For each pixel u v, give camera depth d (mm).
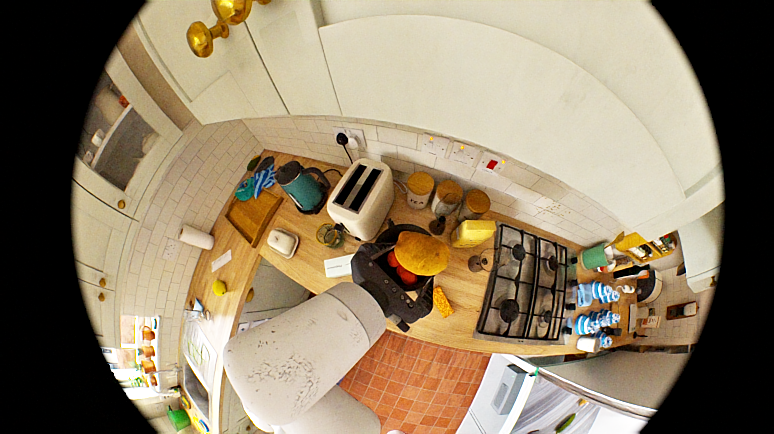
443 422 679
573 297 433
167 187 313
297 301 1037
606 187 58
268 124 643
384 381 939
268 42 54
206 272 517
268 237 567
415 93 78
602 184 59
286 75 81
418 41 50
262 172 810
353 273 195
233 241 611
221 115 147
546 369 355
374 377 957
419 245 257
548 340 359
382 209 566
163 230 307
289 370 52
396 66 66
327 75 79
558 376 266
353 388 892
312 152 776
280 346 61
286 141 751
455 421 671
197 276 496
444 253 242
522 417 256
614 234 351
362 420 60
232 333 408
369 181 540
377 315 126
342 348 85
